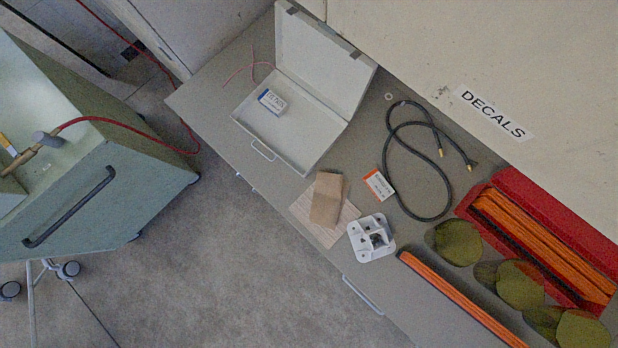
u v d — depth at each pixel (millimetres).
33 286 1400
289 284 1634
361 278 798
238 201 1762
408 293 786
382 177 840
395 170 878
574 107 229
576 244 747
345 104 855
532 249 748
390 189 831
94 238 1286
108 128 1063
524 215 751
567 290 772
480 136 343
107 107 1313
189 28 866
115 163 1060
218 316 1594
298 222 840
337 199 843
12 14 2147
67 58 2042
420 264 726
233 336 1567
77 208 998
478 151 892
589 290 701
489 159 885
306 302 1608
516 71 241
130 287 1637
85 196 1004
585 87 211
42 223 986
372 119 923
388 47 338
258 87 907
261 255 1677
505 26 219
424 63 315
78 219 1115
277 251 1682
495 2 210
